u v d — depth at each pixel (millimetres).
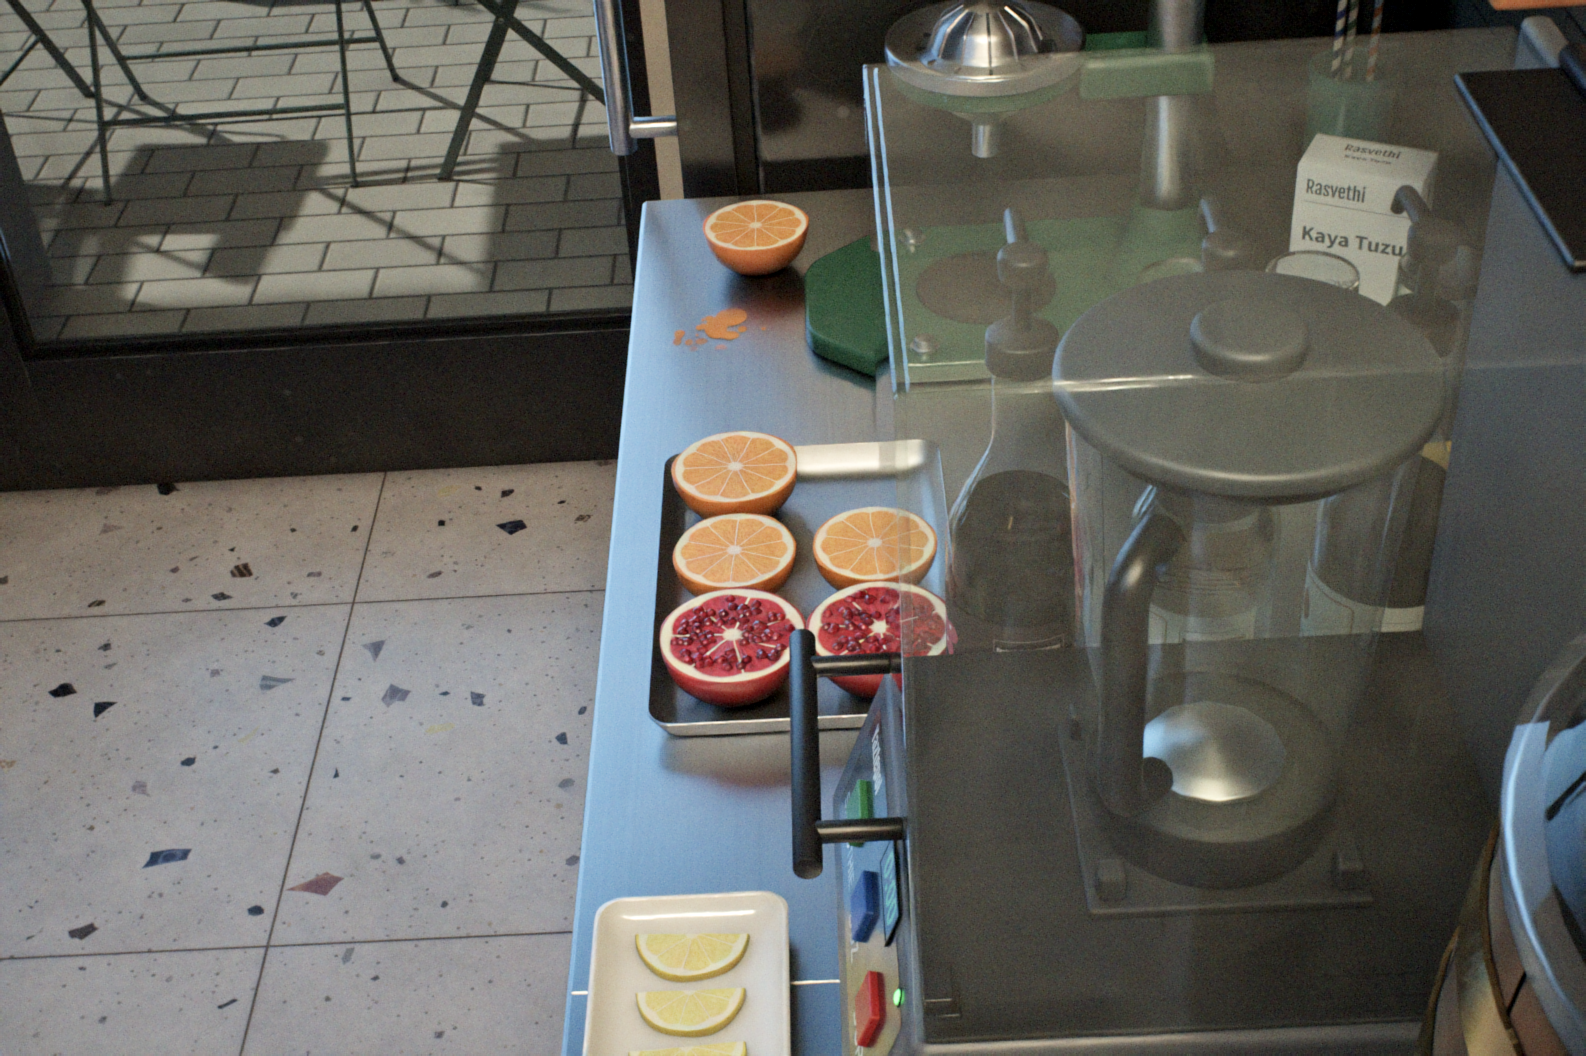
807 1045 1009
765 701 1208
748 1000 1028
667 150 2577
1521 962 464
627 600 1293
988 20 1385
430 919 2297
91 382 2897
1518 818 484
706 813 1140
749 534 1276
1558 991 444
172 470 2990
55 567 2859
